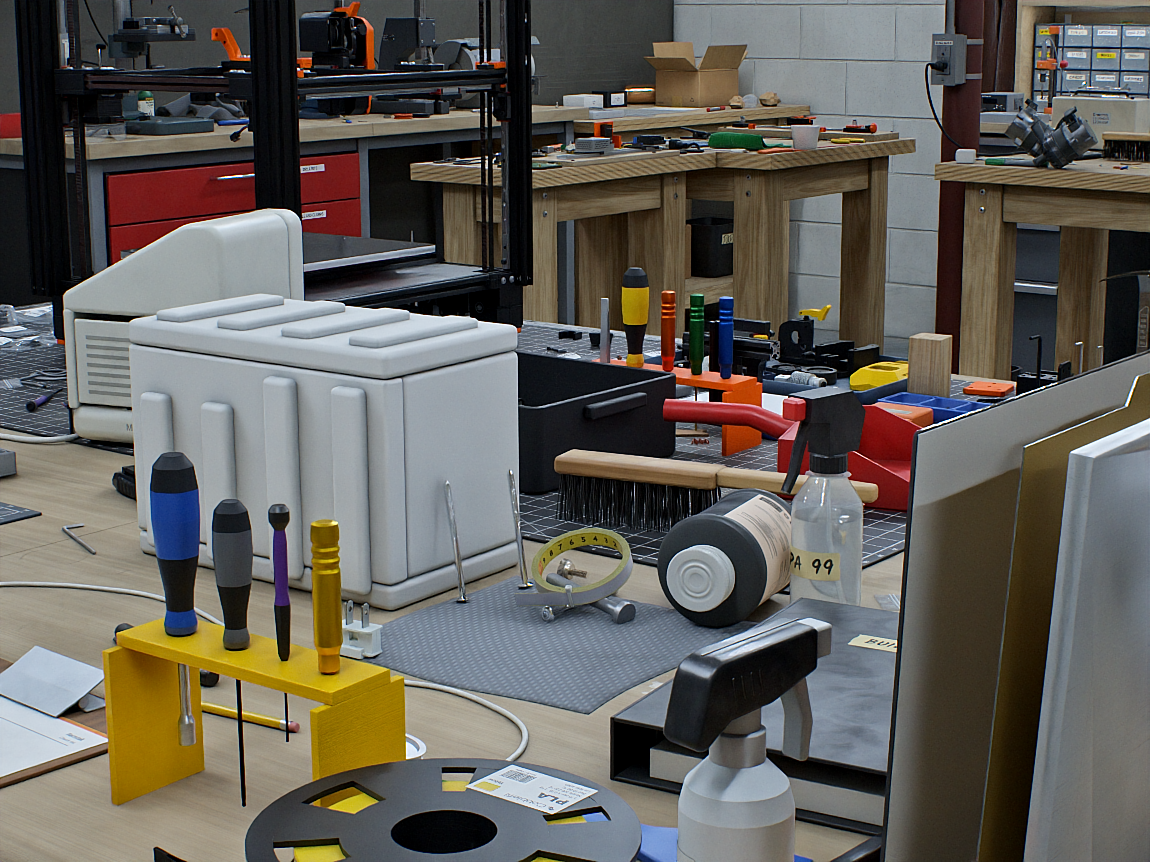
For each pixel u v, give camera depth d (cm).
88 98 262.5
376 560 156.8
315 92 240.9
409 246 270.8
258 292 210.2
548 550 160.2
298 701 137.1
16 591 162.9
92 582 165.4
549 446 192.6
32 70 261.7
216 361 163.8
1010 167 425.1
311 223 547.6
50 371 257.5
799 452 149.1
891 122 720.6
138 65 570.5
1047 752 73.1
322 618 109.7
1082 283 478.2
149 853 112.4
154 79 250.8
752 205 473.2
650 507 179.0
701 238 732.6
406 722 133.0
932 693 79.4
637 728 125.0
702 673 90.2
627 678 141.3
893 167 723.7
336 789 105.3
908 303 729.1
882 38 717.0
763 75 751.3
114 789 119.1
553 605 156.0
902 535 177.8
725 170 477.5
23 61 261.8
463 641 149.6
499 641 149.6
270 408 159.2
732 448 209.8
